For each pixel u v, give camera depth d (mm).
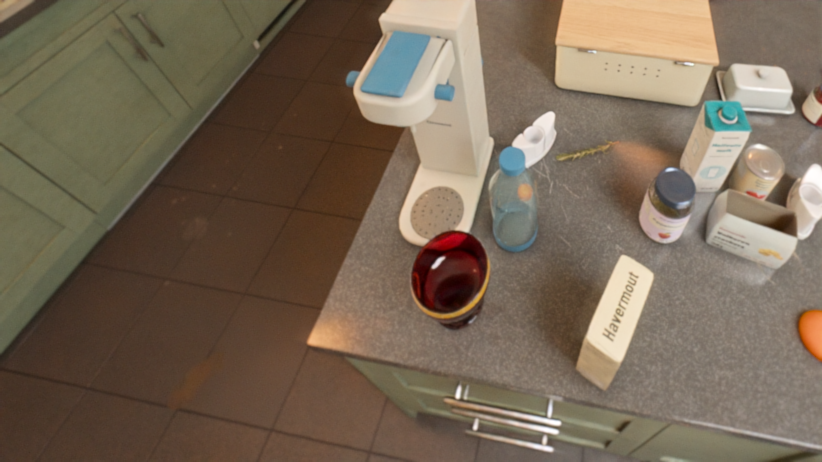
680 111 1098
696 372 720
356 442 1296
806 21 1359
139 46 1675
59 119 1452
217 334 1476
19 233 1382
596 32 1050
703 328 765
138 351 1436
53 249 1472
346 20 2604
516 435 1317
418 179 925
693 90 1064
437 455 1281
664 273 827
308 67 2333
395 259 831
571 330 757
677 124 1070
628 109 1098
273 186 1854
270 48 2424
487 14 1340
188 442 1285
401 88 568
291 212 1779
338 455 1275
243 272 1614
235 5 2103
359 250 841
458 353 729
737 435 682
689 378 714
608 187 947
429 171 939
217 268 1621
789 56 1248
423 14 677
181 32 1850
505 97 1114
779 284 819
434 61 627
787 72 1203
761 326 769
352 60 2378
